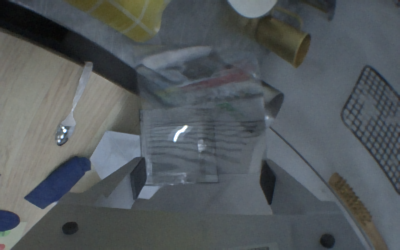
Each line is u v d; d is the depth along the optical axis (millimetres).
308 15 271
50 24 779
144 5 151
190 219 73
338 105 263
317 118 296
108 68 645
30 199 346
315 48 279
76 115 287
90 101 283
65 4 129
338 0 197
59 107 261
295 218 63
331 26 238
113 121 337
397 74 135
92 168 392
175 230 69
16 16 651
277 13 256
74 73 237
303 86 310
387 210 185
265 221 65
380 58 163
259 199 367
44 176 333
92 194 108
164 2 162
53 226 78
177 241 64
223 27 235
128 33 171
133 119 360
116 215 81
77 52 773
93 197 105
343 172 261
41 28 770
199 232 66
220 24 229
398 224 160
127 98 317
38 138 275
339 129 266
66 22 143
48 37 827
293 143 329
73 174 350
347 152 255
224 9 209
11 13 625
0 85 190
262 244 56
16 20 666
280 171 117
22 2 108
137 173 152
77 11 140
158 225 73
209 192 432
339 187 226
